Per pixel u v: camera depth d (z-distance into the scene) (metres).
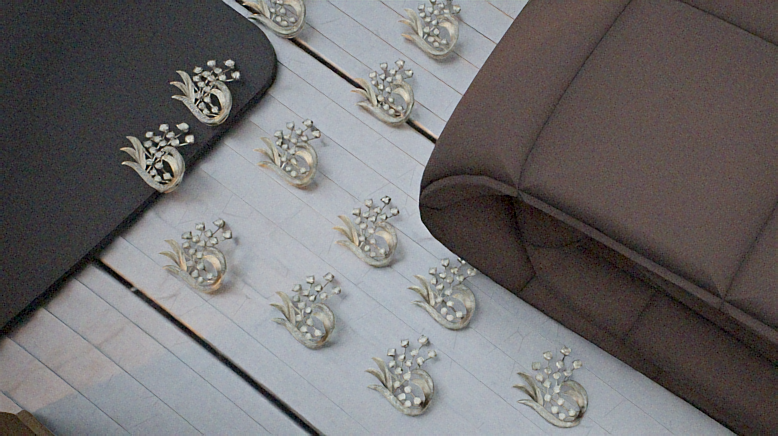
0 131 0.378
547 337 0.336
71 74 0.387
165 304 0.352
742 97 0.237
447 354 0.336
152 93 0.382
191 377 0.339
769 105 0.236
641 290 0.286
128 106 0.380
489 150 0.242
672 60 0.244
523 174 0.236
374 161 0.370
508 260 0.324
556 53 0.251
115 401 0.339
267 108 0.384
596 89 0.243
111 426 0.334
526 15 0.289
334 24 0.398
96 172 0.369
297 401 0.334
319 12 0.401
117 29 0.395
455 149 0.259
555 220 0.272
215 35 0.392
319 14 0.401
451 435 0.325
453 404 0.328
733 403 0.281
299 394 0.335
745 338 0.254
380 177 0.369
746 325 0.219
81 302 0.355
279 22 0.394
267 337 0.344
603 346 0.317
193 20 0.395
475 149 0.248
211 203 0.368
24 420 0.332
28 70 0.388
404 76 0.387
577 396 0.318
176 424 0.333
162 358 0.344
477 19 0.395
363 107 0.380
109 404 0.338
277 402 0.345
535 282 0.324
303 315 0.344
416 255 0.354
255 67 0.385
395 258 0.354
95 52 0.391
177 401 0.337
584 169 0.234
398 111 0.381
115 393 0.340
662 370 0.308
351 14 0.398
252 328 0.346
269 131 0.378
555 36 0.255
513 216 0.325
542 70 0.249
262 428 0.330
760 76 0.239
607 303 0.290
